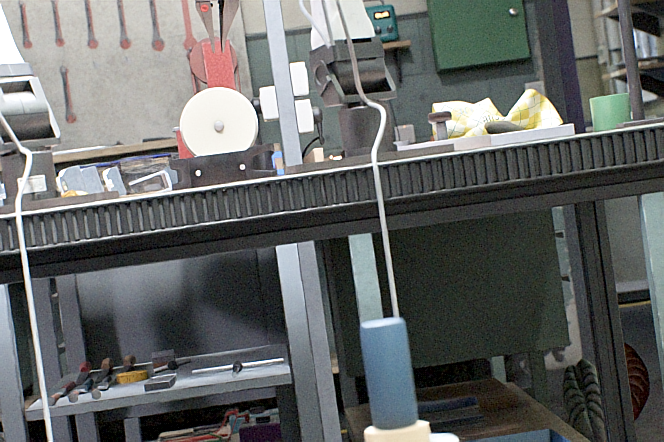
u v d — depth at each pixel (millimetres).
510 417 4334
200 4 2310
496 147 1969
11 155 1991
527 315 4476
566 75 7972
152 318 3913
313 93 6711
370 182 1935
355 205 1934
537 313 4477
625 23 2452
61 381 3614
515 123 3302
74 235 1926
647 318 8216
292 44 6705
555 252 4477
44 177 1997
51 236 1925
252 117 3211
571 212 6754
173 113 6673
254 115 3214
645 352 6897
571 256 6757
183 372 3436
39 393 6687
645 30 9746
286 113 3787
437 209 1978
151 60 6667
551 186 1992
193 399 3920
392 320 1323
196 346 3918
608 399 2974
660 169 1996
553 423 4140
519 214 4472
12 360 3124
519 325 4476
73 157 6589
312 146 6714
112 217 1926
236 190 1933
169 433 4948
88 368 3659
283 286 3142
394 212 1987
